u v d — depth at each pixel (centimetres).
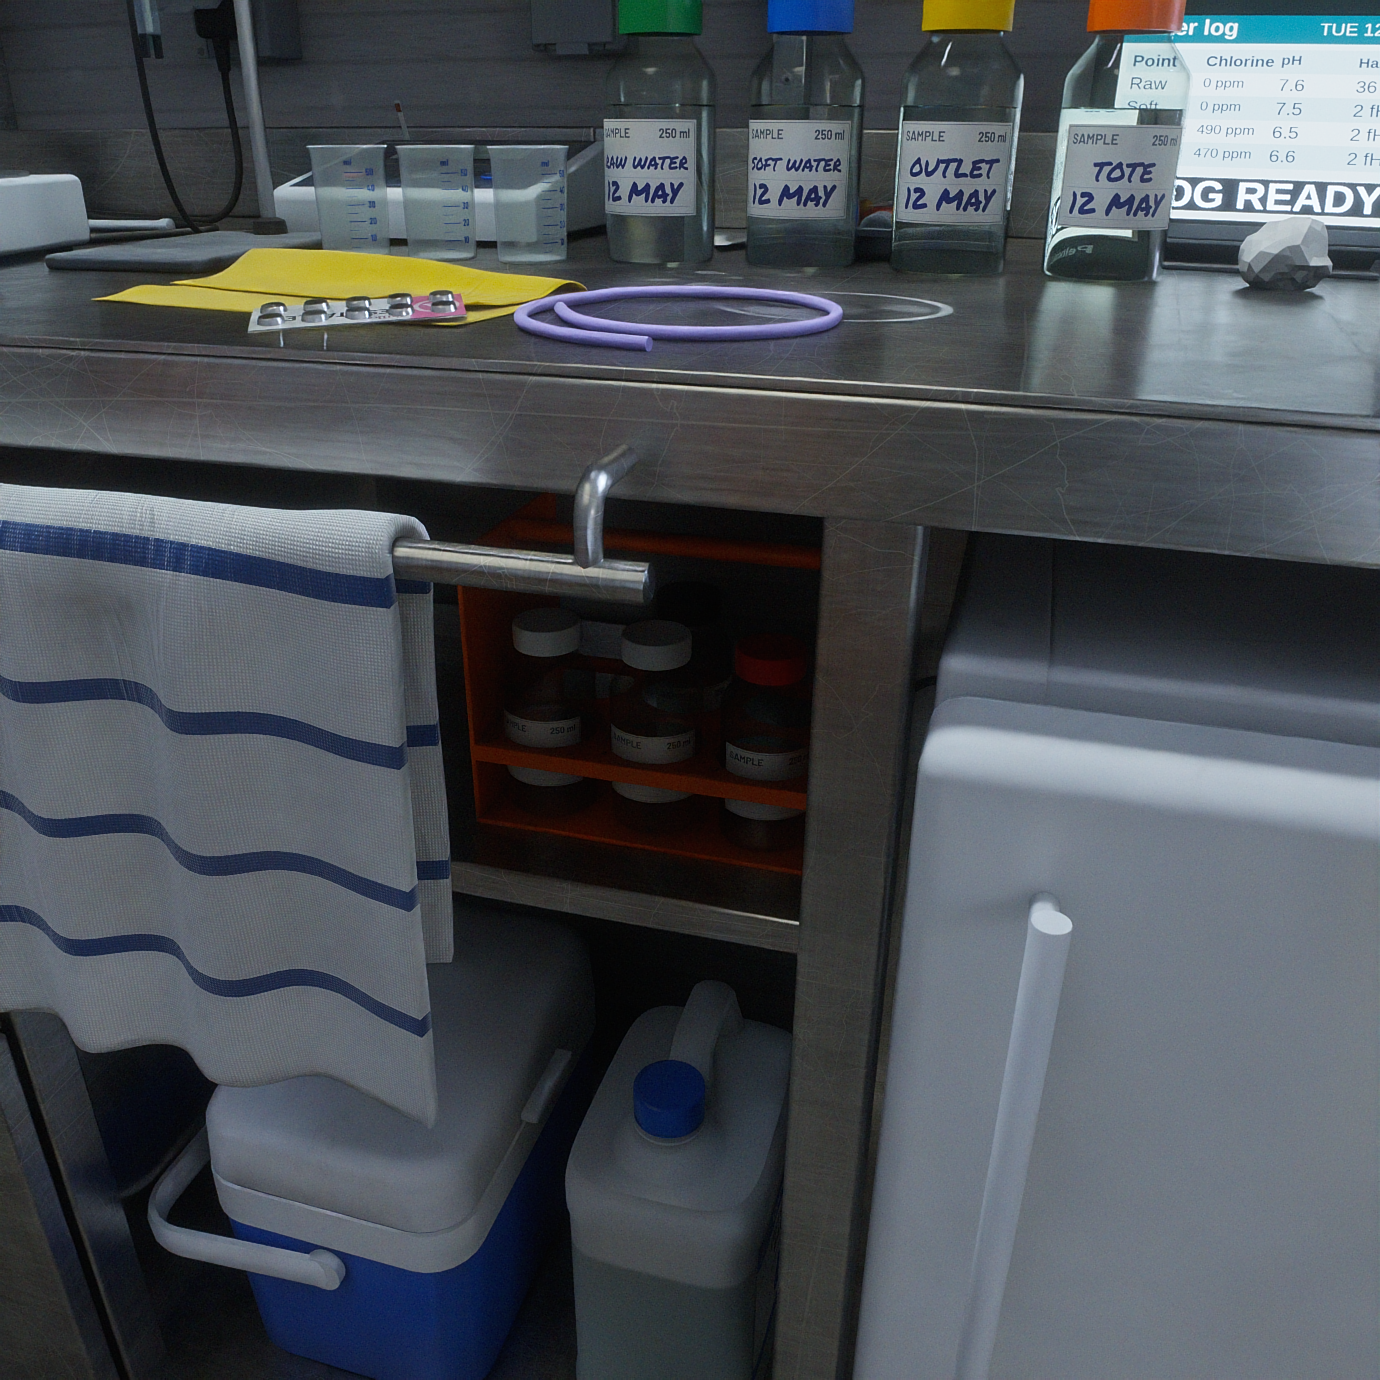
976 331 45.4
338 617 39.7
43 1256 73.8
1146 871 36.6
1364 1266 40.5
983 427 36.0
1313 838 34.7
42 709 44.6
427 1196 73.4
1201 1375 44.7
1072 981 39.0
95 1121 75.7
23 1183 70.9
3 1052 68.0
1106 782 36.0
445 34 89.7
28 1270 75.1
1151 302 53.6
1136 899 37.1
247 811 44.3
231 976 47.4
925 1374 48.9
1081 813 36.4
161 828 46.9
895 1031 42.5
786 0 58.8
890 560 41.9
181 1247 80.4
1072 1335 45.7
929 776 37.7
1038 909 37.1
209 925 46.3
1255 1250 41.5
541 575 37.6
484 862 75.7
